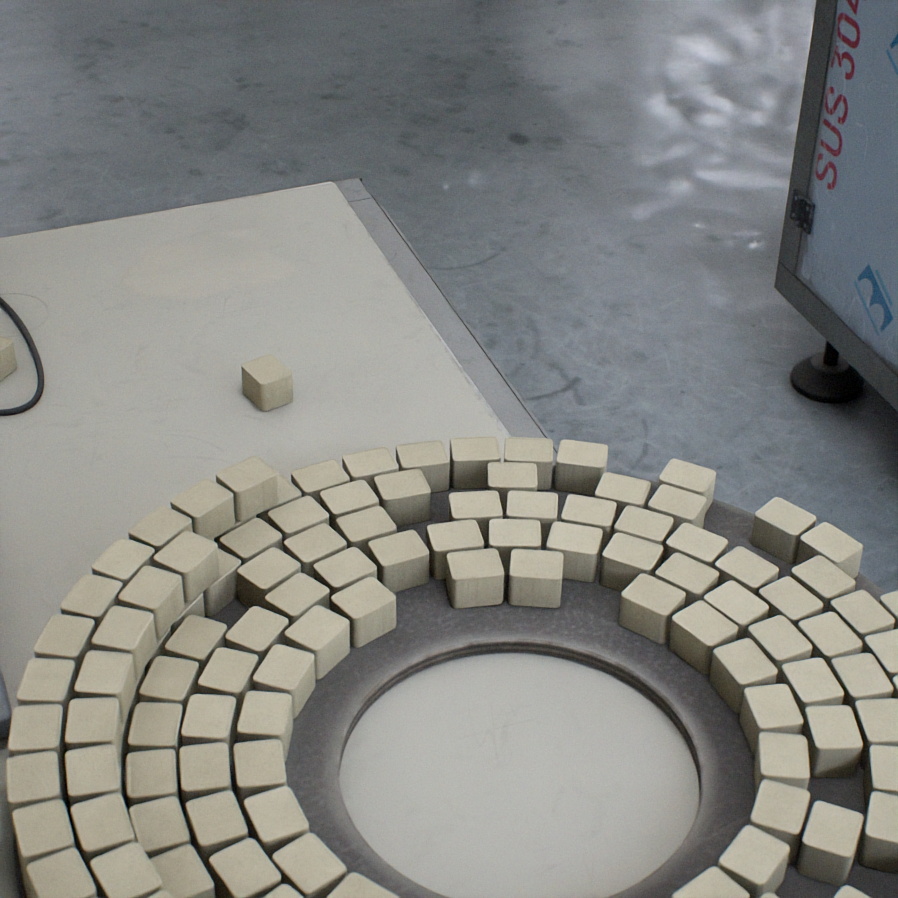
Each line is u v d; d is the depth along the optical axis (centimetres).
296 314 138.7
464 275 314.0
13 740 94.7
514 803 99.6
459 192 337.4
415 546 111.4
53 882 87.3
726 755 101.1
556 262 317.9
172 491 121.1
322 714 103.2
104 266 143.9
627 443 275.8
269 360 129.4
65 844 89.2
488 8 404.6
